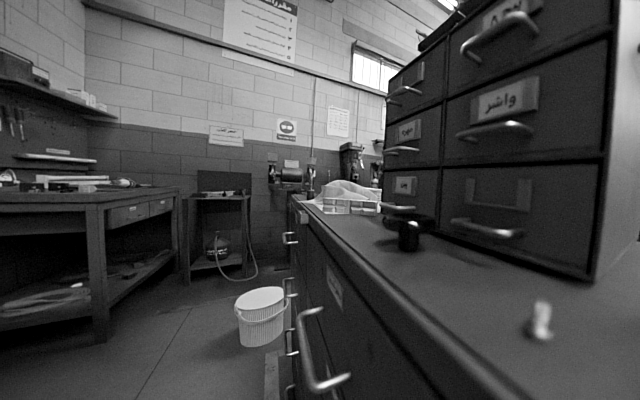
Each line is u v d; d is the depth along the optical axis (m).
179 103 1.870
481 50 0.217
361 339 0.175
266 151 2.327
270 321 1.168
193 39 1.881
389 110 0.391
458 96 0.252
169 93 1.824
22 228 0.928
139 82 1.706
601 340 0.092
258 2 2.137
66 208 0.944
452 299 0.124
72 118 1.425
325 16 2.552
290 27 2.336
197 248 2.035
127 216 1.229
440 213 0.270
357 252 0.201
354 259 0.192
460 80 0.243
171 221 1.864
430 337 0.099
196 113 1.948
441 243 0.249
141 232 1.791
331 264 0.264
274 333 1.195
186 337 1.145
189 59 1.879
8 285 1.085
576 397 0.065
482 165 0.230
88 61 1.532
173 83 1.832
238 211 2.218
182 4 1.811
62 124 1.355
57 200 0.920
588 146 0.141
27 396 0.757
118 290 1.198
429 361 0.099
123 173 1.699
